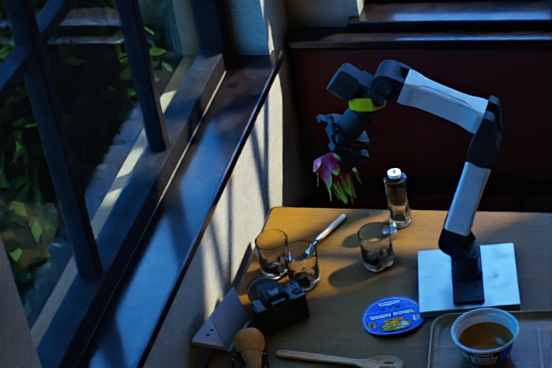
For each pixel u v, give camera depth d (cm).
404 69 326.3
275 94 410.6
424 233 370.1
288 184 424.0
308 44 414.0
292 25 421.8
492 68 406.2
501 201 424.4
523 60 402.7
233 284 378.4
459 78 410.3
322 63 418.2
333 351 339.6
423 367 330.9
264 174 402.1
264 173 402.1
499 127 327.9
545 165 416.3
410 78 323.8
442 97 322.6
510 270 350.6
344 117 332.6
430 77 412.3
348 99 328.7
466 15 406.9
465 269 346.1
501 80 407.3
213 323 341.2
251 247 392.2
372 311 348.7
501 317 330.6
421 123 419.6
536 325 336.0
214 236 363.9
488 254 356.7
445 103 323.0
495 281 348.2
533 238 362.1
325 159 341.5
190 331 348.7
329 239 373.8
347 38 411.7
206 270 358.8
